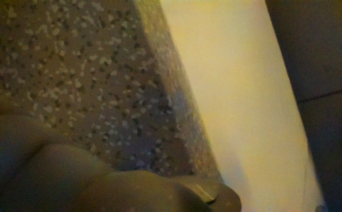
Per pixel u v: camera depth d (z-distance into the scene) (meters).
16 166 0.070
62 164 0.069
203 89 0.542
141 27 0.308
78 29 0.315
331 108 1.227
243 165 0.605
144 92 0.317
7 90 0.333
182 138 0.320
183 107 0.333
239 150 0.606
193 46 0.548
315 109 1.234
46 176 0.068
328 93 1.220
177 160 0.324
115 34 0.312
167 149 0.323
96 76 0.320
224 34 0.679
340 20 1.176
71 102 0.327
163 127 0.320
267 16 1.026
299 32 1.198
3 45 0.326
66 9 0.313
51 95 0.328
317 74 1.214
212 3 0.665
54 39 0.319
